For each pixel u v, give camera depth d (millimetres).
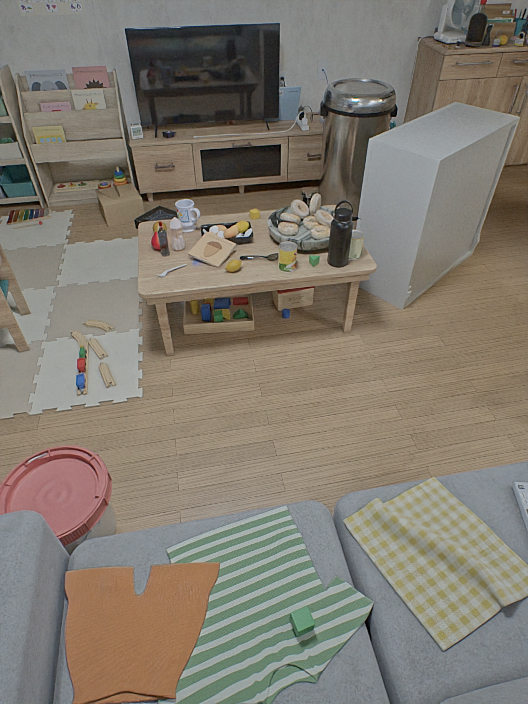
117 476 1720
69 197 3252
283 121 3266
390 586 1067
